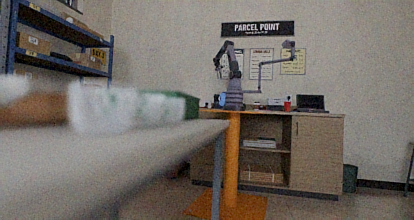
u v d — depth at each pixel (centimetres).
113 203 22.9
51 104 37.2
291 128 225.3
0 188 9.6
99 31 317.6
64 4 256.2
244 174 243.4
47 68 234.8
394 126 264.1
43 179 11.0
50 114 36.9
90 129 31.9
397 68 266.2
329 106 278.7
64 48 259.5
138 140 26.1
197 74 313.4
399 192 253.8
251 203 200.1
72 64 216.1
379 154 265.8
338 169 213.6
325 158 216.2
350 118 273.5
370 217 185.7
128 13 338.4
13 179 10.8
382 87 268.3
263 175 240.3
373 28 273.1
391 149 263.6
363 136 269.9
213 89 308.0
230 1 308.9
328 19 283.4
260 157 288.9
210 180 238.8
